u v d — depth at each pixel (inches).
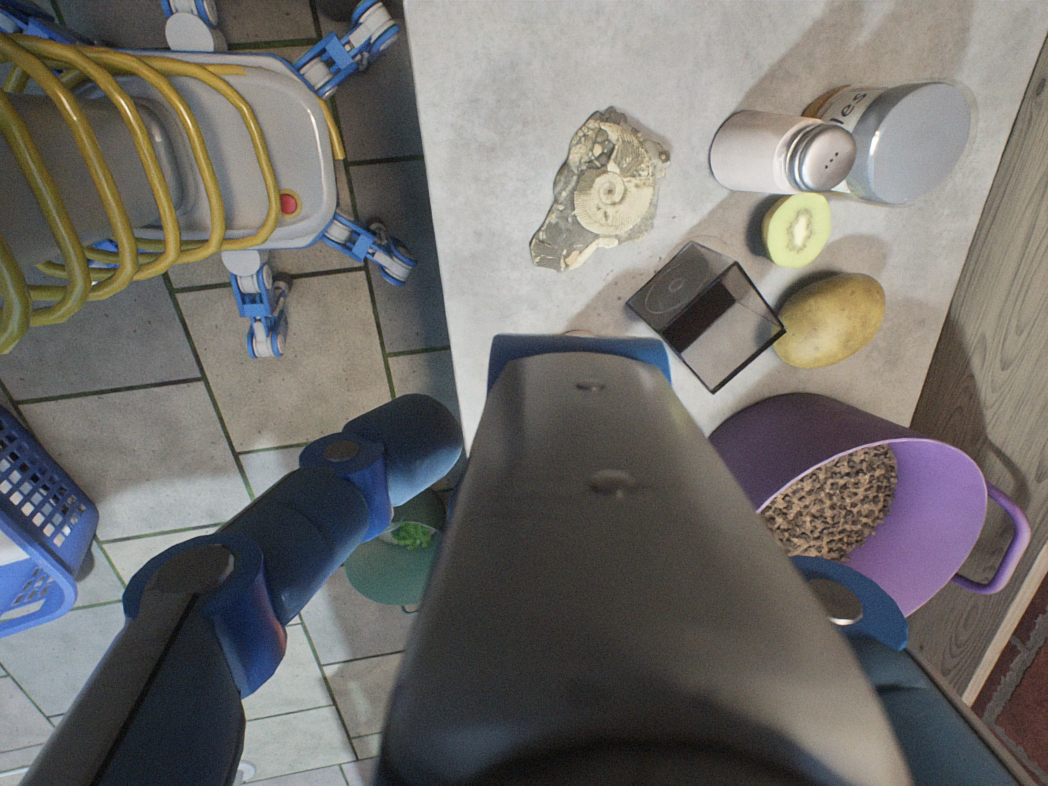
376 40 34.04
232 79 32.17
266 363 52.84
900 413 22.98
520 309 18.10
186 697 2.31
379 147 45.52
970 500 19.20
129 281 24.91
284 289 47.45
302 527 3.35
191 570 2.87
